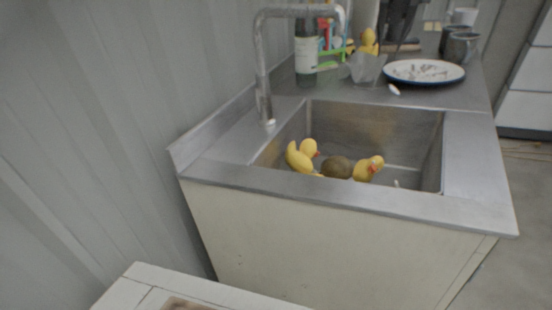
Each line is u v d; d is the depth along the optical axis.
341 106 0.765
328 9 0.477
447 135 0.604
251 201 0.535
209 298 0.424
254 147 0.602
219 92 0.716
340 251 0.556
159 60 0.525
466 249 0.454
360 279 0.601
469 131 0.612
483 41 2.199
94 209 0.489
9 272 0.394
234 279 0.786
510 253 1.591
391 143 0.794
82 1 0.395
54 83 0.389
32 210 0.381
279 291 0.753
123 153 0.493
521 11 1.992
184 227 0.730
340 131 0.817
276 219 0.549
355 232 0.506
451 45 0.888
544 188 1.972
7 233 0.381
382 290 0.604
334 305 0.713
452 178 0.498
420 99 0.736
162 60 0.525
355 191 0.484
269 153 0.635
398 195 0.472
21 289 0.413
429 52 1.020
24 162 0.379
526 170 2.126
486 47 2.201
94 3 0.411
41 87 0.377
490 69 2.274
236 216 0.582
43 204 0.391
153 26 0.488
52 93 0.390
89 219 0.485
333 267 0.601
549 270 1.502
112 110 0.451
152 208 0.588
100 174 0.484
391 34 1.052
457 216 0.431
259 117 0.704
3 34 0.329
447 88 0.784
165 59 0.525
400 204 0.456
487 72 2.294
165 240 0.661
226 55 0.718
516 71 2.122
